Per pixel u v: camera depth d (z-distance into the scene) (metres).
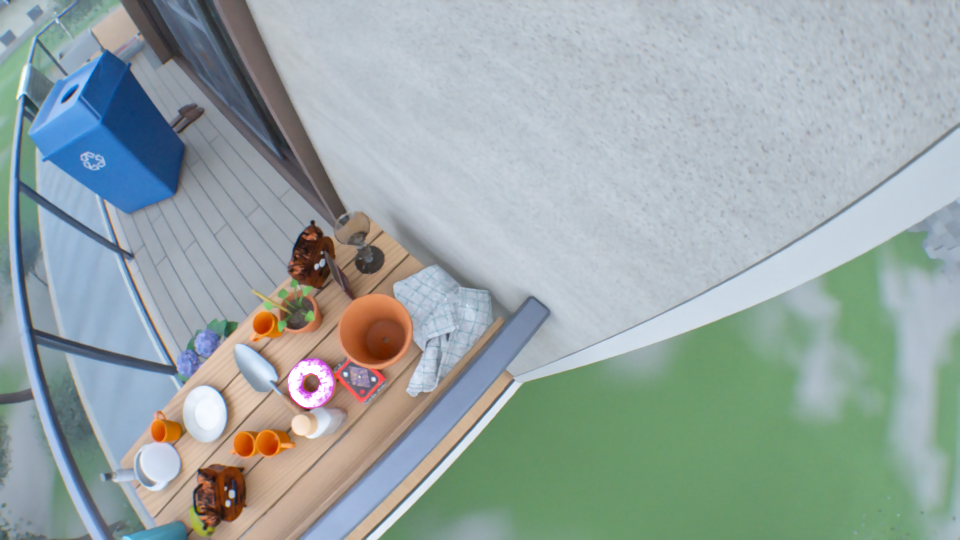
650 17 0.167
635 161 0.261
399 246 0.811
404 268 0.790
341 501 0.480
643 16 0.170
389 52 0.381
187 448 0.608
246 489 0.587
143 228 1.619
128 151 1.280
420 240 0.889
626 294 0.406
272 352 0.707
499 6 0.236
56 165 1.081
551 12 0.212
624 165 0.272
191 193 1.709
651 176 0.259
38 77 1.260
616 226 0.335
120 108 1.203
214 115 1.955
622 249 0.353
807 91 0.125
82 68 1.056
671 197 0.258
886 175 0.109
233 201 1.690
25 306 0.573
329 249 0.739
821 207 0.158
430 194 0.622
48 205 0.959
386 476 0.497
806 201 0.165
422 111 0.434
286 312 0.682
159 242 1.585
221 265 1.542
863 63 0.090
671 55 0.176
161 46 2.141
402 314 0.648
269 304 0.636
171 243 1.584
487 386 0.561
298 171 1.761
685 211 0.256
